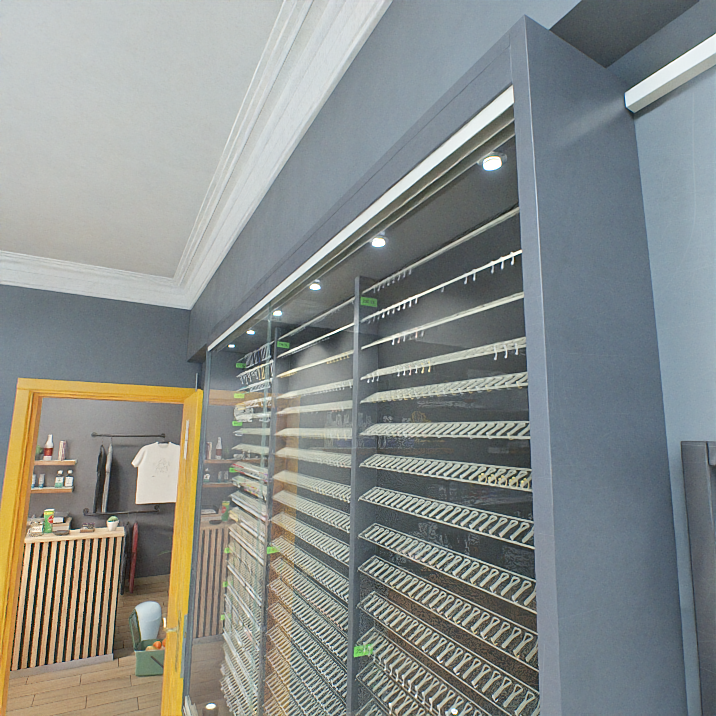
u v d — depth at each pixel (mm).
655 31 436
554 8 435
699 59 385
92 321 2467
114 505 5230
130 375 2523
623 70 466
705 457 349
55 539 3370
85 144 1363
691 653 361
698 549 347
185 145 1366
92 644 3410
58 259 2313
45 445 4918
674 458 389
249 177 1408
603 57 470
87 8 911
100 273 2437
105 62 1051
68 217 1845
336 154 900
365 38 822
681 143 408
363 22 807
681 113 410
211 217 1764
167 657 2255
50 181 1572
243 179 1459
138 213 1806
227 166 1445
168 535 5463
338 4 841
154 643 3435
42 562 3334
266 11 918
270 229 1287
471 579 534
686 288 393
